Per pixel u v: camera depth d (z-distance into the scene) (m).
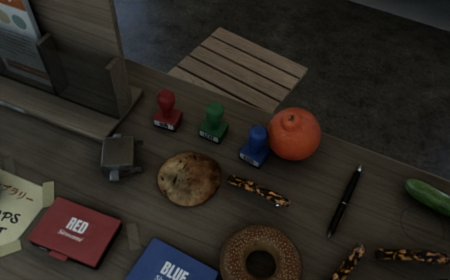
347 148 0.629
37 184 0.553
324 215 0.555
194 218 0.539
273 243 0.493
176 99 0.666
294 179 0.587
